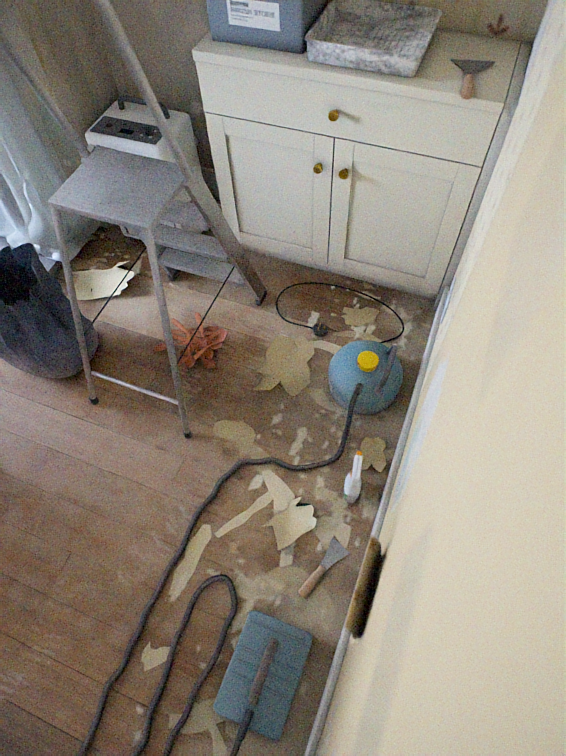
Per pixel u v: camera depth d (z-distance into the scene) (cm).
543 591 20.9
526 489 27.4
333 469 170.2
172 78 197.4
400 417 179.3
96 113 204.3
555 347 30.3
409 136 145.3
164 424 181.4
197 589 150.6
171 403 185.8
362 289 210.5
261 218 196.9
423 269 187.4
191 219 151.7
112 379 172.9
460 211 159.8
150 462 174.1
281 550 157.0
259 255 222.9
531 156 68.9
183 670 141.0
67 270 144.3
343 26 150.4
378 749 45.1
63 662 143.0
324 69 138.6
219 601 150.1
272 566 154.8
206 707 136.2
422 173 153.7
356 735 60.9
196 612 148.8
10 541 161.6
